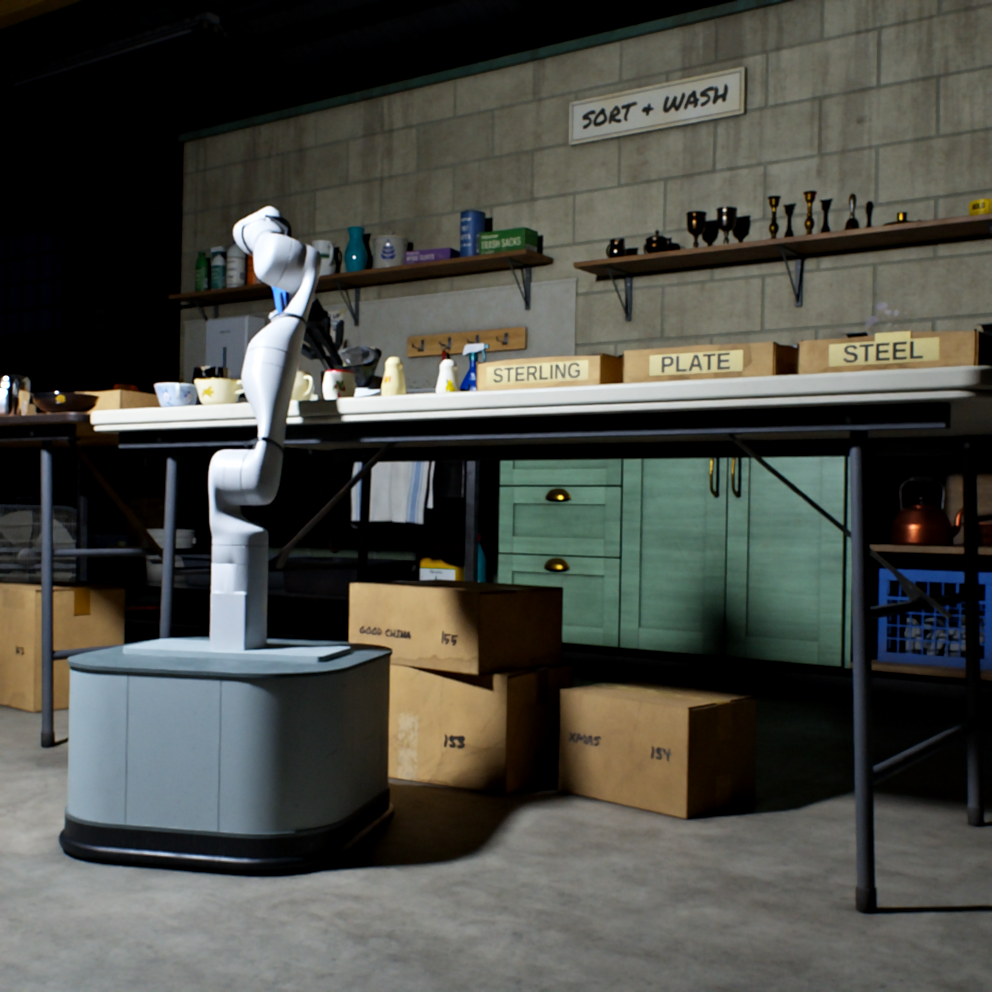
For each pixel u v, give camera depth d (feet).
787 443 7.973
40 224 59.662
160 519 38.946
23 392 9.548
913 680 11.866
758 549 12.570
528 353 16.538
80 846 6.151
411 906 5.540
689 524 13.015
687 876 6.082
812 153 14.321
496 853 6.432
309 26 42.973
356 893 5.714
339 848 6.187
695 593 12.967
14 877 5.863
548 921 5.370
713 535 12.828
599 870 6.158
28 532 19.898
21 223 60.161
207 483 16.968
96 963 4.777
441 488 14.649
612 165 15.845
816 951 5.058
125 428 8.242
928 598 6.413
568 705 7.861
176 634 17.330
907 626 12.031
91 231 49.916
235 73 47.141
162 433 8.194
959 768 8.885
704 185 15.101
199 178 20.307
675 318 15.306
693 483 12.994
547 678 8.232
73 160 55.156
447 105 17.379
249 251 8.045
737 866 6.274
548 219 16.395
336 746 6.194
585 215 16.067
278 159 19.272
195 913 5.389
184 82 48.433
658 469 13.231
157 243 54.448
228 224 19.902
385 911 5.464
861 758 5.576
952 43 13.429
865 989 4.657
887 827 7.131
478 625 7.754
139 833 6.076
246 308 19.644
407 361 17.730
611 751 7.613
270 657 6.485
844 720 10.928
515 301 16.667
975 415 5.940
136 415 8.152
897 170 13.754
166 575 8.291
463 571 15.979
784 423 5.714
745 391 5.689
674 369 6.031
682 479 13.067
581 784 7.777
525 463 14.212
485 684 7.845
